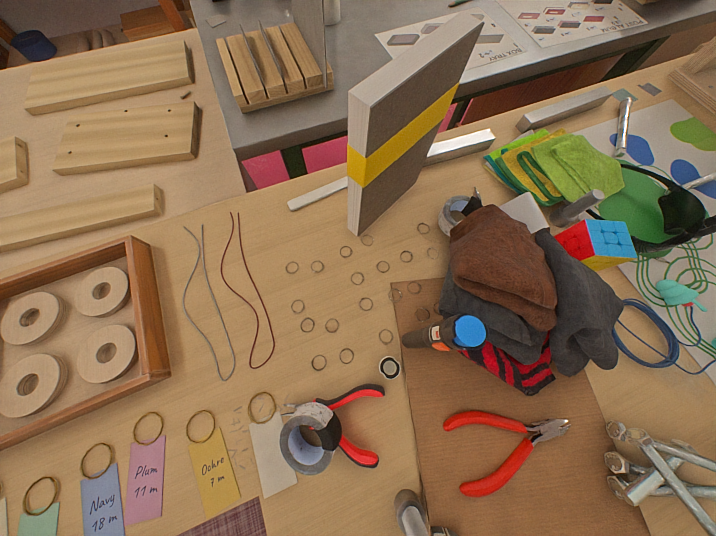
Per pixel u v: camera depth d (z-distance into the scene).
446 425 0.267
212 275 0.341
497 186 0.395
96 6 1.620
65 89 0.578
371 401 0.287
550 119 0.427
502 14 0.514
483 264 0.244
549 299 0.218
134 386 0.261
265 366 0.300
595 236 0.301
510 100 1.137
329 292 0.333
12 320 0.302
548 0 0.532
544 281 0.224
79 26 1.667
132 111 0.553
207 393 0.289
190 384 0.293
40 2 1.526
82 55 0.650
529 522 0.245
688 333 0.314
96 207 0.463
